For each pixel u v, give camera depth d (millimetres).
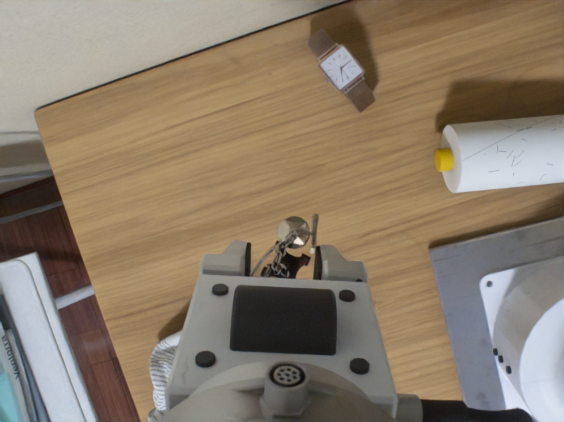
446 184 436
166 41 404
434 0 442
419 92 452
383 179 464
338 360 168
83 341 1482
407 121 456
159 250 489
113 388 1491
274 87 462
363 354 171
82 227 492
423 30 446
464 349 467
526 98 445
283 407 116
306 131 464
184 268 489
